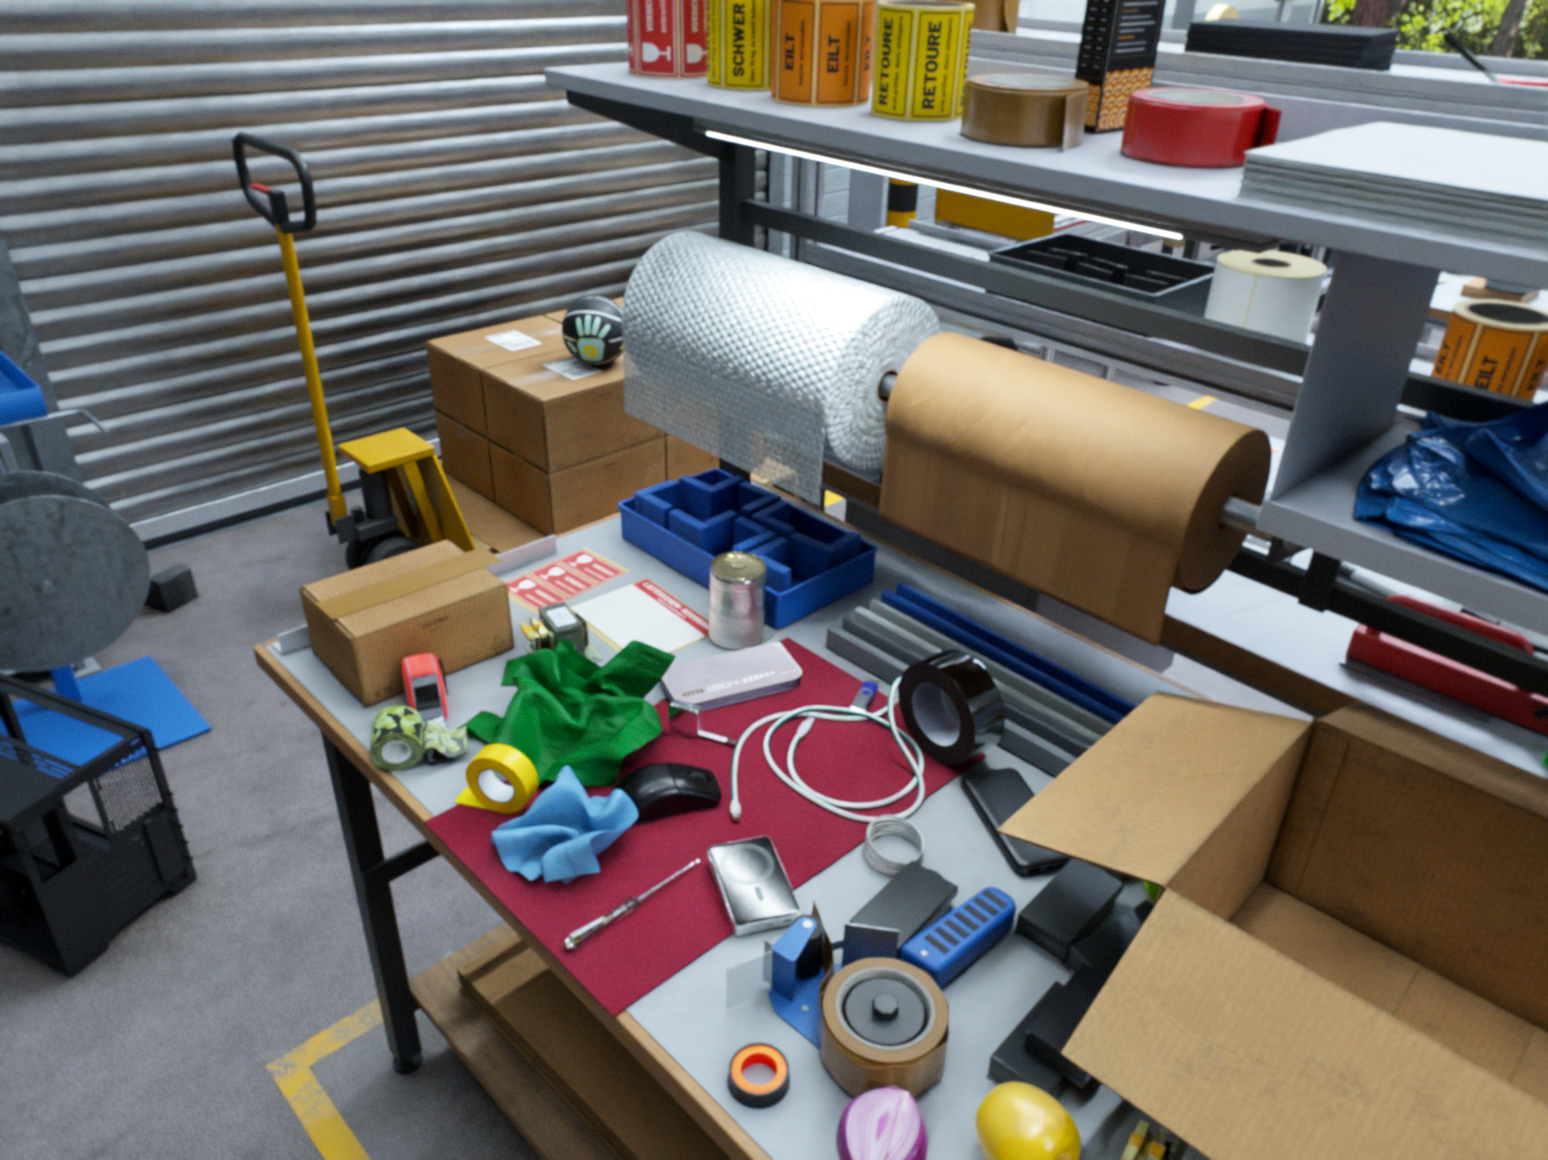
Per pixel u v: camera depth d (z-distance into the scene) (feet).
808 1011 3.359
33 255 9.593
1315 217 2.731
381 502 10.156
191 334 10.671
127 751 6.781
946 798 4.193
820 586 5.222
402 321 12.067
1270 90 4.016
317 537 11.496
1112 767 3.466
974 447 4.046
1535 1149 2.357
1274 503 3.087
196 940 7.061
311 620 4.717
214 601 10.408
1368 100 3.809
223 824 7.935
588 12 12.209
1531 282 2.462
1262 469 3.792
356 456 9.892
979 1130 2.905
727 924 3.630
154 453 10.848
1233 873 3.473
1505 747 4.295
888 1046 3.070
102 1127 6.001
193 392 10.881
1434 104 3.679
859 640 4.872
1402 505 3.032
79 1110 6.081
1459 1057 2.493
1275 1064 2.574
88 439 10.409
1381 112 3.396
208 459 11.220
